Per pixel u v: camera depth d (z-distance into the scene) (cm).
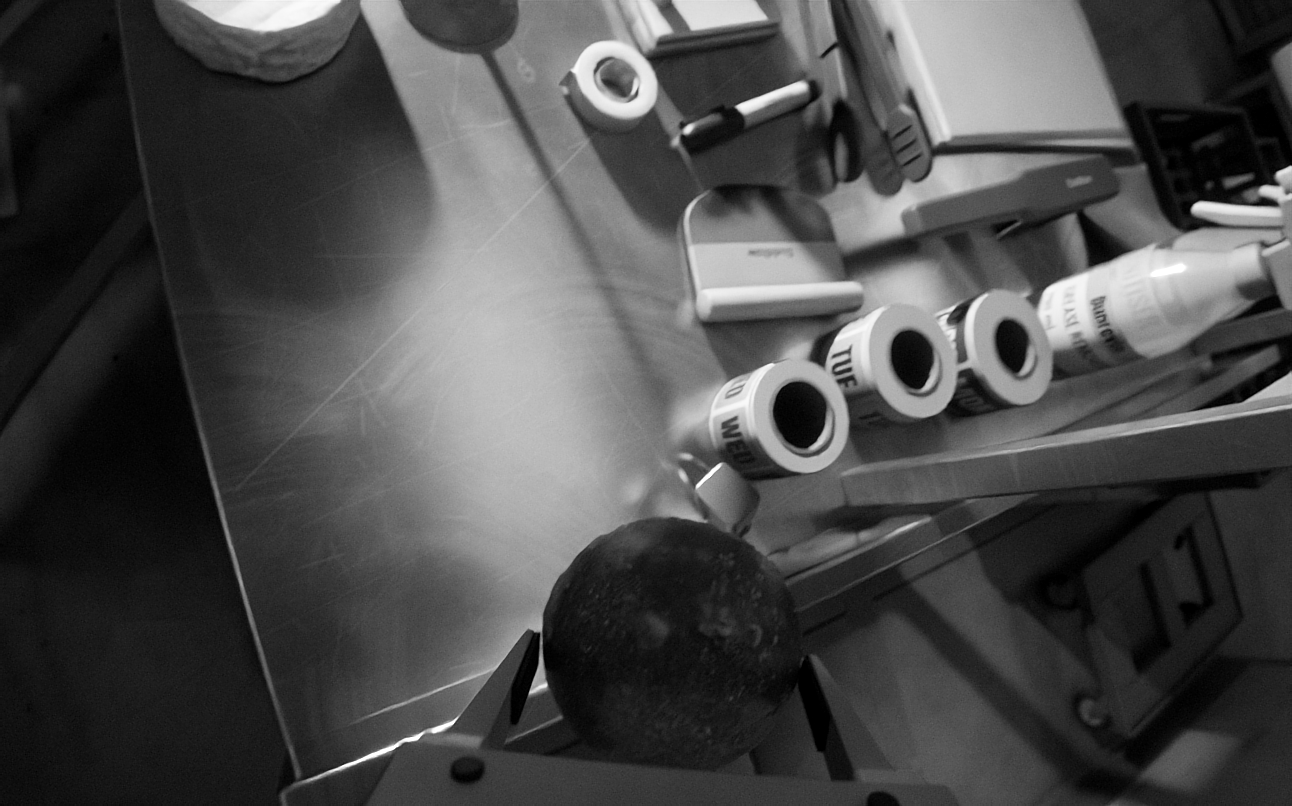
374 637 36.2
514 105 44.7
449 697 34.6
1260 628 210.5
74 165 106.9
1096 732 171.7
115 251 89.8
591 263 44.8
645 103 46.2
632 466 43.4
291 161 38.8
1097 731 171.9
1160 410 54.2
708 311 45.4
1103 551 159.4
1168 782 152.7
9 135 103.4
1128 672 157.0
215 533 106.7
